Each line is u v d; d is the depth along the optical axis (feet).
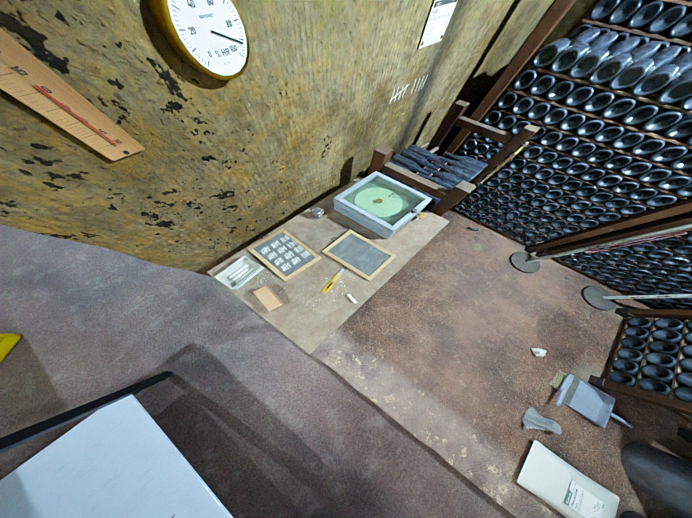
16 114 0.762
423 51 2.077
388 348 4.212
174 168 1.298
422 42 1.934
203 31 0.861
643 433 3.731
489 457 3.470
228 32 0.916
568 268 5.336
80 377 3.942
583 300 4.926
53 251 5.160
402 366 4.066
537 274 5.209
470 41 2.536
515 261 5.264
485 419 3.719
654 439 3.696
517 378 4.062
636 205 3.437
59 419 2.384
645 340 4.155
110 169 1.081
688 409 2.956
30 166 0.885
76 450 2.940
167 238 1.699
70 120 0.837
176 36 0.823
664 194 3.159
